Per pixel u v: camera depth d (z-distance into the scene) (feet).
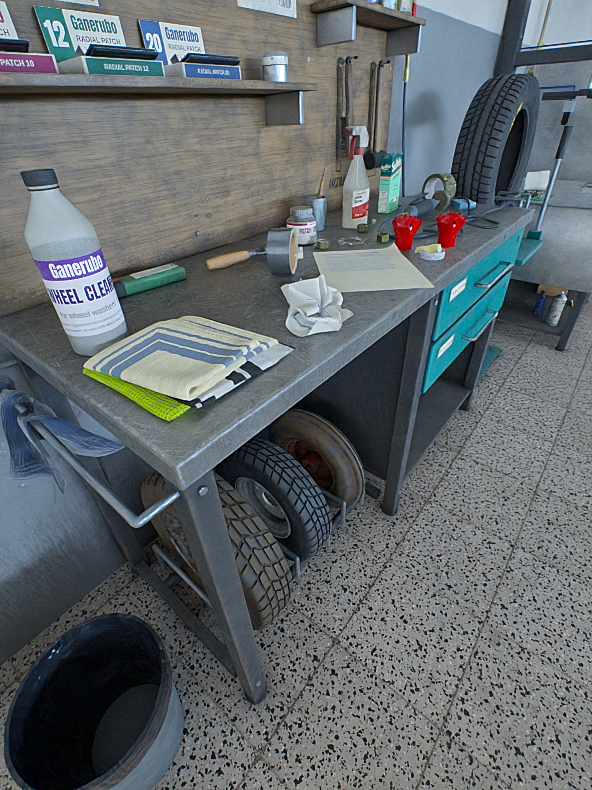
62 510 3.249
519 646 3.274
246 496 3.955
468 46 5.843
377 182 5.045
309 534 3.257
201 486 1.497
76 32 2.093
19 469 2.140
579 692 2.990
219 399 1.559
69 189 2.377
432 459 5.093
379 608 3.583
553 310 7.203
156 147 2.696
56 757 2.400
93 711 2.869
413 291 2.409
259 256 3.153
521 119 5.479
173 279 2.681
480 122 4.537
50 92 2.066
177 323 1.963
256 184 3.504
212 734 2.882
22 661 3.328
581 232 6.127
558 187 7.492
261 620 2.775
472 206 4.298
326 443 3.740
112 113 2.409
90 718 2.840
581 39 10.799
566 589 3.645
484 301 4.069
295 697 3.052
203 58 2.303
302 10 3.215
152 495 3.012
